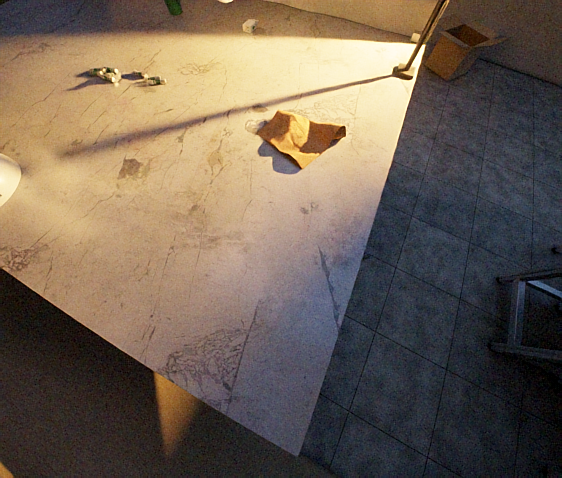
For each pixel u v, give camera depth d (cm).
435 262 126.0
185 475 52.3
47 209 46.6
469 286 120.5
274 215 46.9
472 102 185.6
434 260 126.5
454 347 107.8
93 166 51.6
